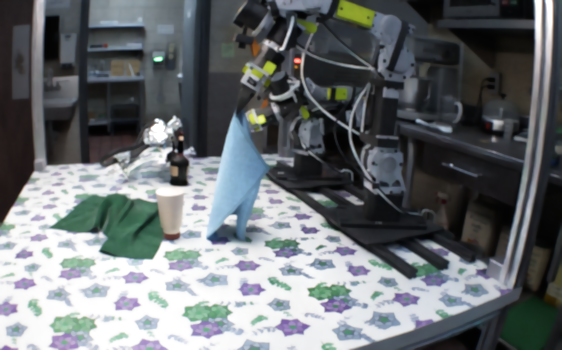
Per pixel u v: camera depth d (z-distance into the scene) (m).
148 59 6.556
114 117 6.570
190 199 1.180
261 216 1.079
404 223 0.960
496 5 1.534
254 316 0.642
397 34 0.870
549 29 0.594
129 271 0.752
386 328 0.613
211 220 0.913
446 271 0.797
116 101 6.521
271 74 0.860
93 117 6.077
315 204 1.126
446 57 2.088
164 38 6.568
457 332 0.679
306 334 0.599
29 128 2.005
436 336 0.666
